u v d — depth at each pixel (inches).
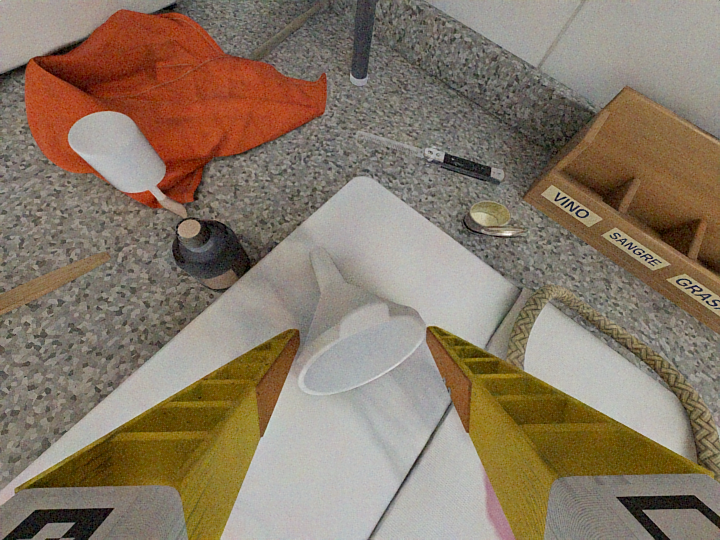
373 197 8.96
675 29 9.34
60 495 1.98
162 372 6.47
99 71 10.52
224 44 13.92
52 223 9.62
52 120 9.22
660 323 11.00
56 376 8.02
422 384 7.05
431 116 13.77
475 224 11.01
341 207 8.68
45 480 2.15
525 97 12.85
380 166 12.24
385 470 6.28
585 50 11.05
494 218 11.89
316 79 13.77
